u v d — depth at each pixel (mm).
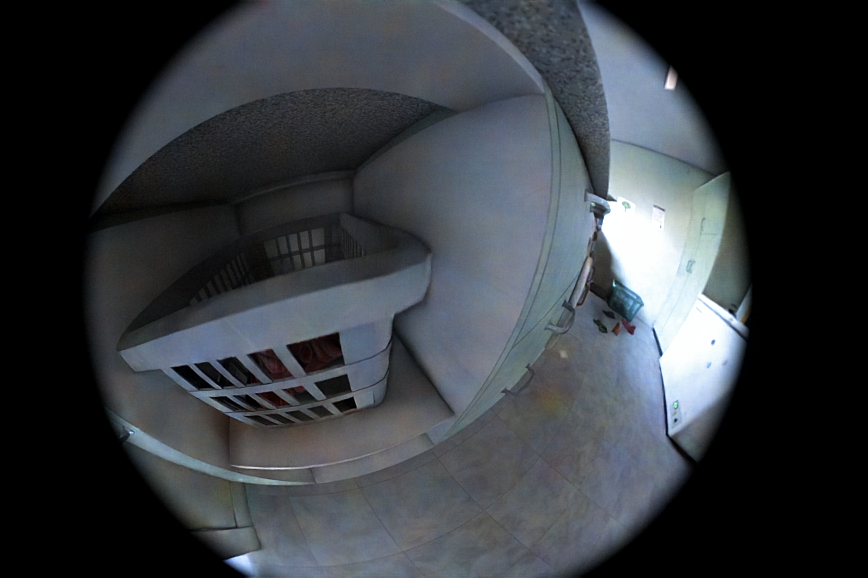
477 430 505
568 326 216
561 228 92
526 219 85
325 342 219
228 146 53
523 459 323
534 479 215
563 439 325
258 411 102
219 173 89
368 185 341
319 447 144
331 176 397
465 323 163
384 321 132
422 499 241
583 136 58
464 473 333
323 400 147
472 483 285
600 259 1418
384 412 222
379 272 81
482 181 104
